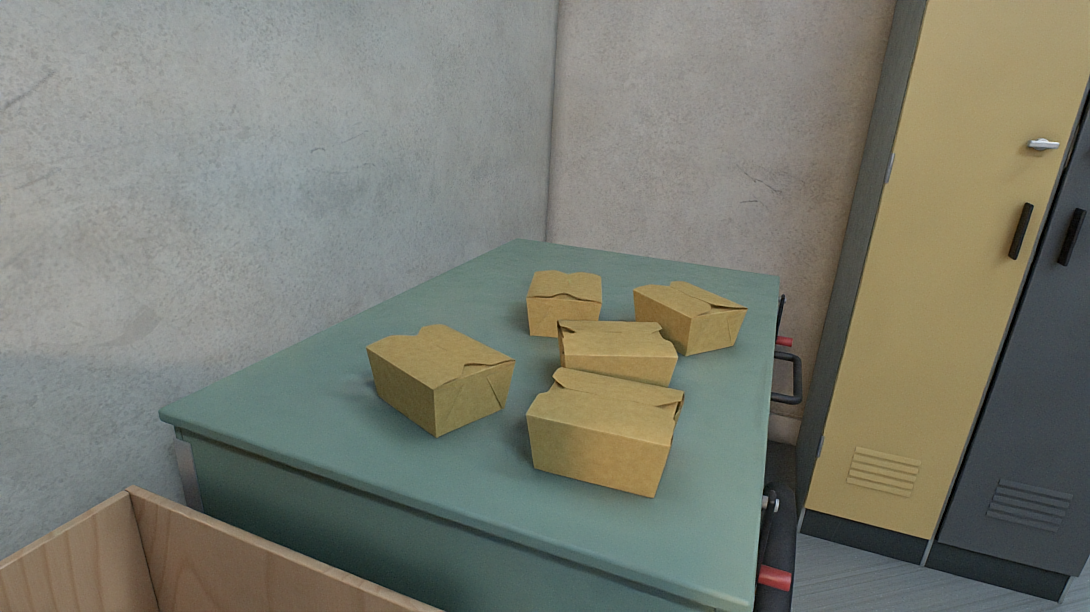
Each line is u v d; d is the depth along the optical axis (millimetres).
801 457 1728
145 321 751
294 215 958
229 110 811
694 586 436
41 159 610
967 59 1096
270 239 920
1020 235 1123
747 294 1112
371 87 1077
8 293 603
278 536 634
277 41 864
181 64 734
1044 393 1217
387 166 1163
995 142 1119
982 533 1352
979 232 1174
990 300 1203
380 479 536
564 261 1267
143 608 684
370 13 1038
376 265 1187
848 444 1407
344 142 1037
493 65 1491
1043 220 1140
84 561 608
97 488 728
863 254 1306
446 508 507
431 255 1376
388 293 1242
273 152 895
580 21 1797
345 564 605
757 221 1784
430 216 1342
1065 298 1152
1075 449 1226
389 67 1114
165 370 789
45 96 602
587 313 843
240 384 688
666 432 511
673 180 1840
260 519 637
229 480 636
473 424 632
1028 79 1070
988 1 1057
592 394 567
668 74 1750
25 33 576
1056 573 1333
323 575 555
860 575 1414
